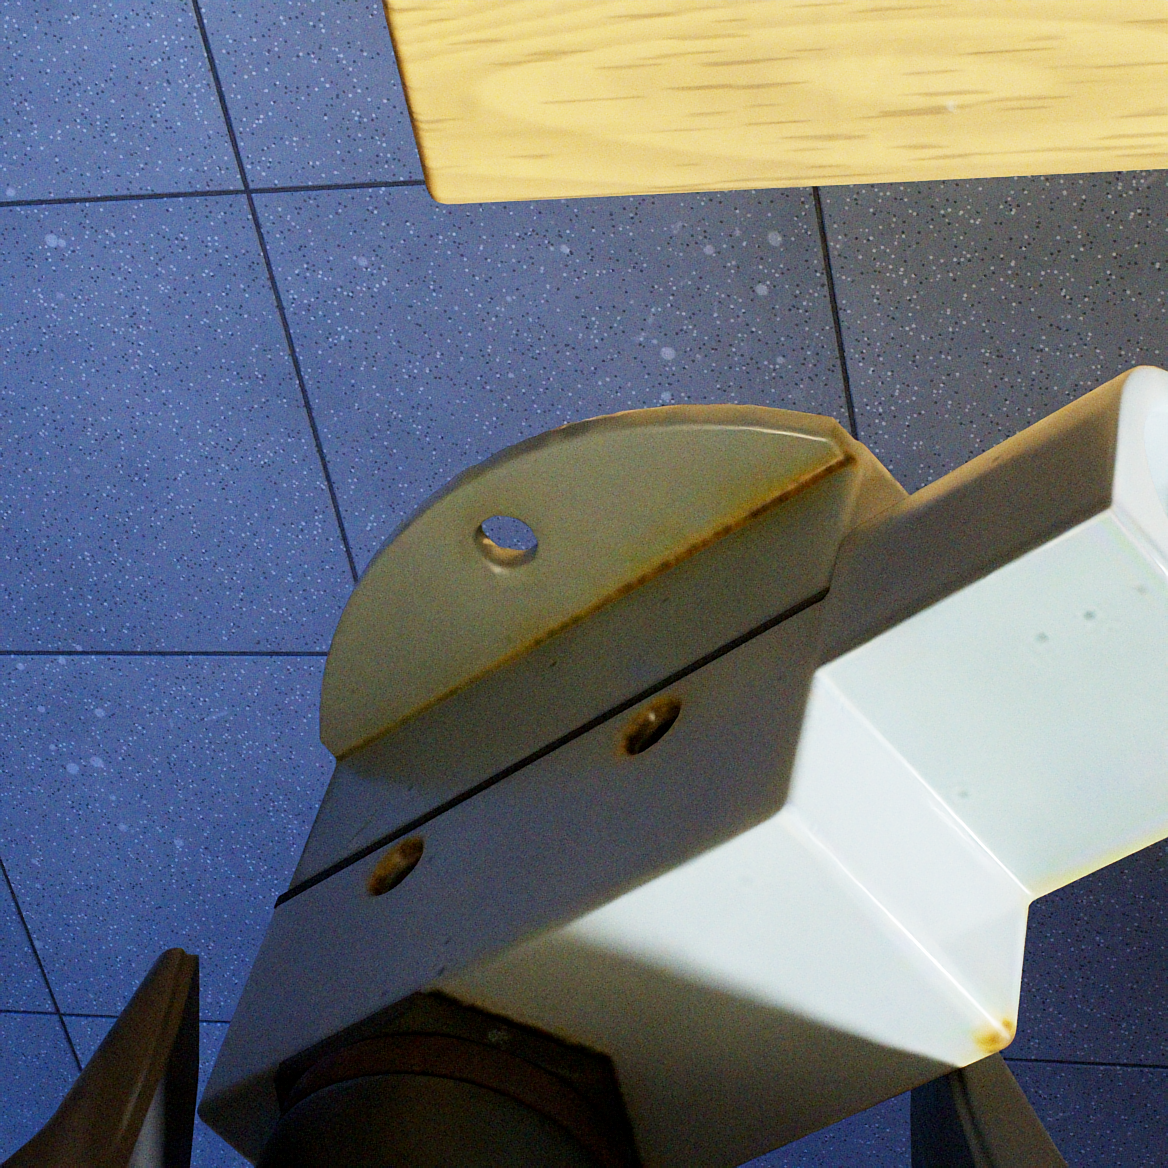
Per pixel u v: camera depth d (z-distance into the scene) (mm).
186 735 1759
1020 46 401
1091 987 1687
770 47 411
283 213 1519
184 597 1694
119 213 1547
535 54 421
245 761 1759
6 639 1752
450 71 427
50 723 1783
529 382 1541
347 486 1614
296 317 1556
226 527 1655
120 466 1649
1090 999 1693
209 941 1861
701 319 1490
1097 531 208
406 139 1473
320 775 1749
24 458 1664
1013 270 1426
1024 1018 1715
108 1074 215
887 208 1425
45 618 1733
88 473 1658
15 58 1506
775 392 1504
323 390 1580
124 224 1550
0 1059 1985
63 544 1695
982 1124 214
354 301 1540
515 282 1506
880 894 212
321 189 1506
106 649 1735
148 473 1646
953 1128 218
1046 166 411
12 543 1705
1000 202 1407
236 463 1625
